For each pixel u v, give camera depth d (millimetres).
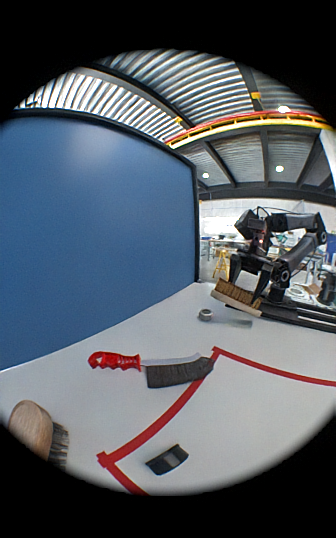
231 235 8642
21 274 151
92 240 268
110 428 85
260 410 87
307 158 1626
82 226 242
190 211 549
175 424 101
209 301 470
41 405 72
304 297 811
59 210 193
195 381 178
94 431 72
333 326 136
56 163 147
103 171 239
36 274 179
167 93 1131
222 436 68
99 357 226
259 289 248
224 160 4508
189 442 69
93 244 272
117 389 160
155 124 2471
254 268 292
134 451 54
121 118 1951
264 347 215
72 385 143
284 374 128
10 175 76
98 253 286
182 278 582
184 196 499
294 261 274
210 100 1198
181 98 1277
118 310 355
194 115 1955
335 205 2291
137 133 246
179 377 180
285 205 5216
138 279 395
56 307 219
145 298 430
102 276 304
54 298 215
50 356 191
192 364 208
